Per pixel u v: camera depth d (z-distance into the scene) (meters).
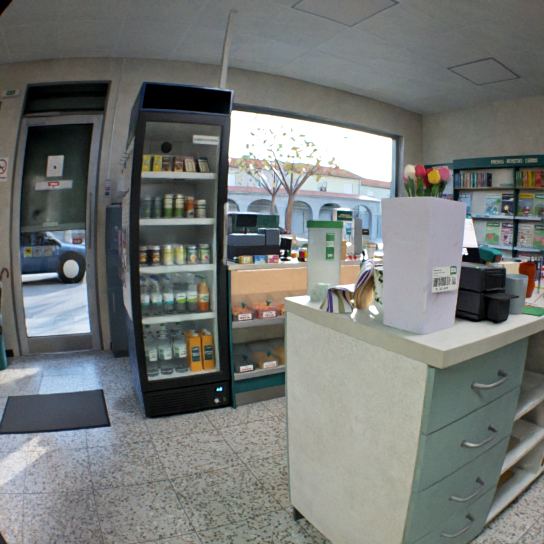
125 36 2.426
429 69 3.517
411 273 0.873
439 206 0.832
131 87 2.979
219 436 1.991
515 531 1.188
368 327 0.937
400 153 5.140
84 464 1.451
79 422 1.824
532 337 1.488
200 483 1.533
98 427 1.835
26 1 1.306
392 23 2.599
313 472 1.198
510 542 1.128
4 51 1.805
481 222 4.585
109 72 2.802
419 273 0.854
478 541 1.172
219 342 2.264
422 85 4.021
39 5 1.445
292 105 4.044
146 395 2.016
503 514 1.315
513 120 4.063
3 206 2.386
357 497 1.006
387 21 2.572
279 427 2.161
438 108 4.841
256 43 3.006
